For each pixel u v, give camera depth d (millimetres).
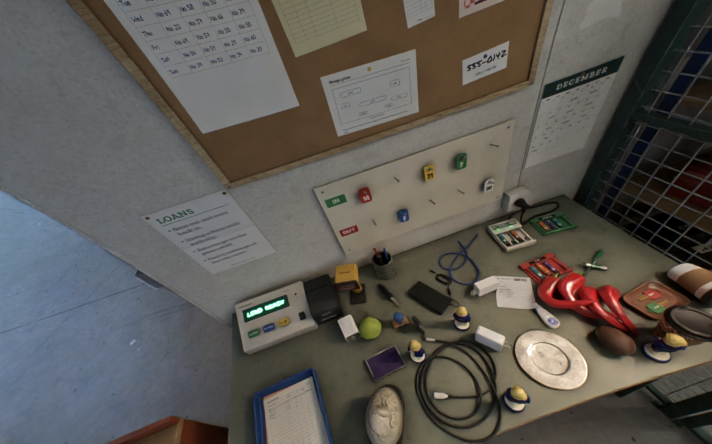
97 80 533
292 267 1029
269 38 546
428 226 1089
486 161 922
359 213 920
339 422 787
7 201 4440
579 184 1174
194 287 958
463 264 1041
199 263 888
